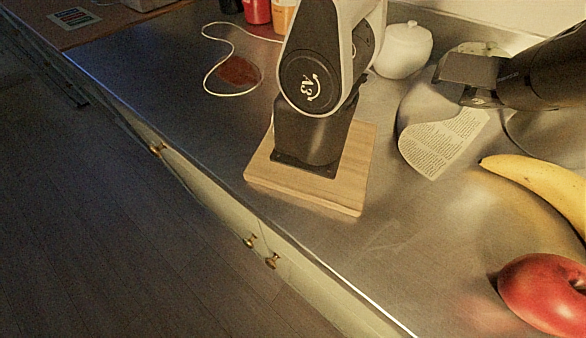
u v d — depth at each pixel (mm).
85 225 1161
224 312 933
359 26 163
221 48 473
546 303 159
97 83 415
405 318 192
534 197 260
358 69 164
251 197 262
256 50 467
